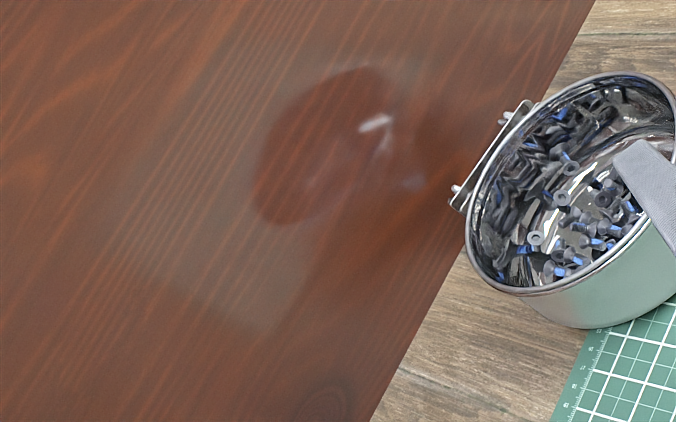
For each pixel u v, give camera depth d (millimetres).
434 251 815
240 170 716
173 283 699
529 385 713
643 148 104
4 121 629
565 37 862
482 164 775
